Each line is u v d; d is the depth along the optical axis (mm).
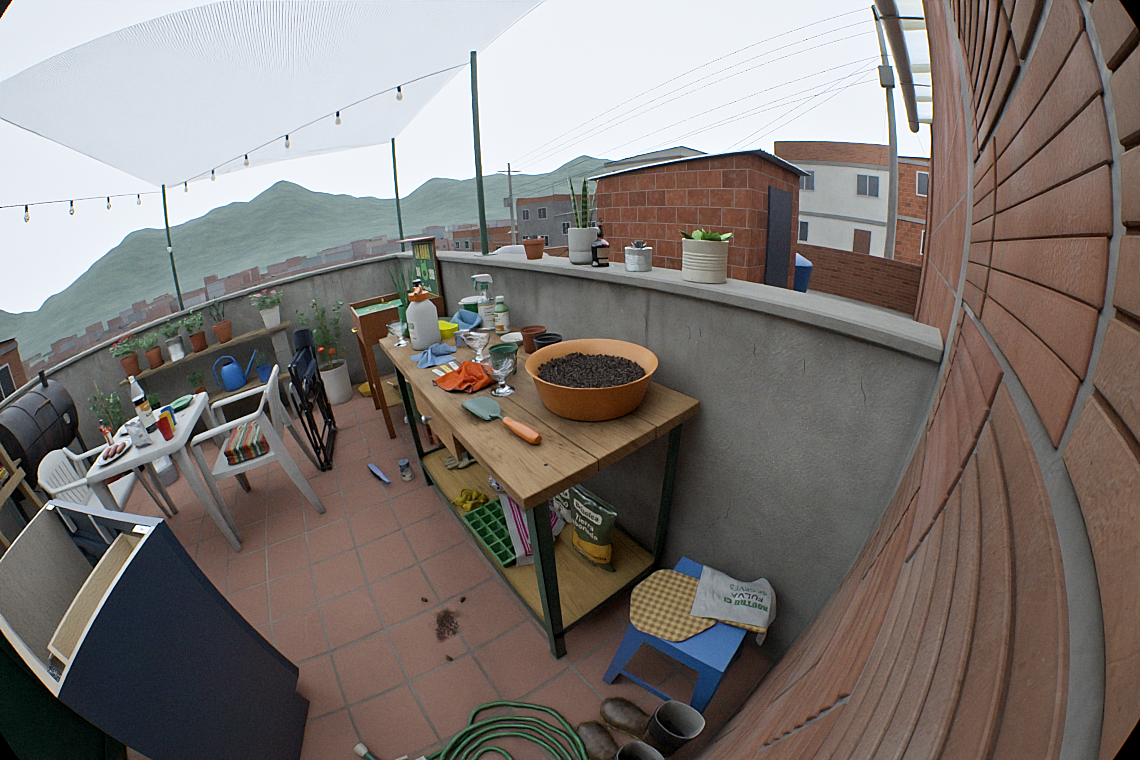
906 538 263
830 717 144
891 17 640
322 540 1527
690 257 882
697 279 889
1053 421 60
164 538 479
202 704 354
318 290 2856
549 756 722
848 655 217
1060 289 63
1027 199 95
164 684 282
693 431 1034
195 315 2143
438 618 1204
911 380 516
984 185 206
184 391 2204
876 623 198
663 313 1003
